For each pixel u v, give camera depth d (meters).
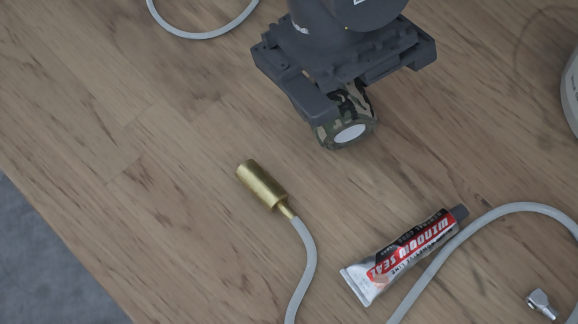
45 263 1.694
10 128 0.805
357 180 0.785
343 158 0.792
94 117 0.809
